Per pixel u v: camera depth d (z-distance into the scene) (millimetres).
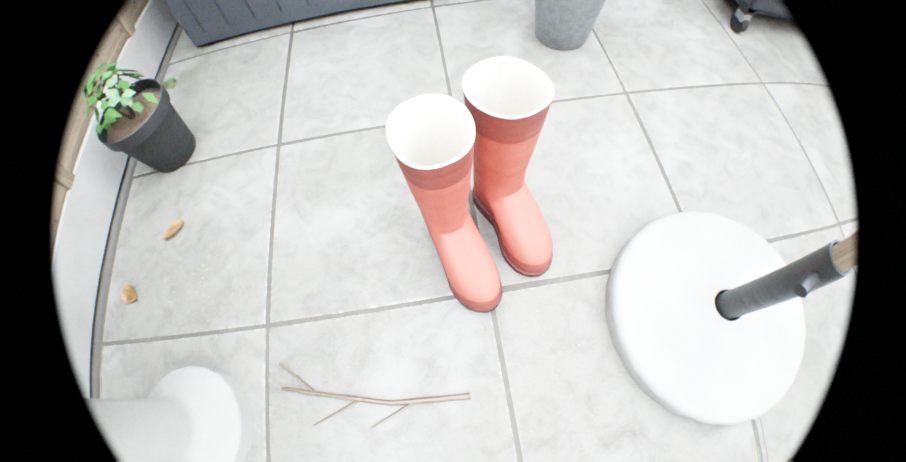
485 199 688
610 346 648
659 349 588
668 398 565
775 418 571
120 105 769
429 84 923
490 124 456
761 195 753
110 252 792
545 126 852
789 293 436
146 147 746
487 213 731
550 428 601
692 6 1026
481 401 624
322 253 750
